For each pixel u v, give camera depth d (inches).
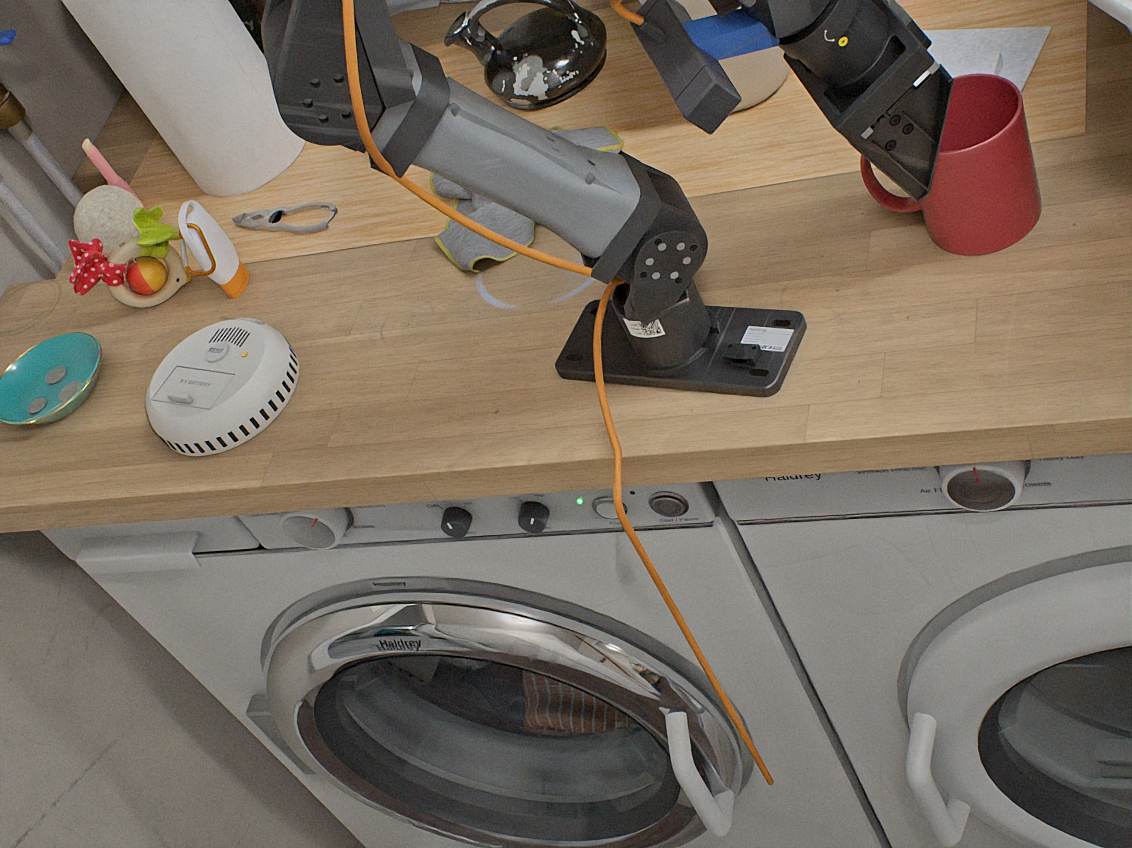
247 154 58.07
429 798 68.62
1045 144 44.68
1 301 60.58
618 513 41.95
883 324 42.41
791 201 47.21
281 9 35.79
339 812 75.03
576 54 54.56
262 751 74.05
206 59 55.38
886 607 51.56
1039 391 38.94
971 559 48.47
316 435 48.34
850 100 39.49
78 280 54.21
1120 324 39.40
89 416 53.47
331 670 59.33
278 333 50.76
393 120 36.04
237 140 57.57
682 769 56.01
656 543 51.36
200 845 69.41
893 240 44.43
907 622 52.01
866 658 54.34
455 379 47.63
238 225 57.94
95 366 53.71
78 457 52.15
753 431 41.61
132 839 65.41
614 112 53.72
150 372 53.87
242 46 56.64
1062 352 39.48
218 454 49.52
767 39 38.13
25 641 60.65
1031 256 42.04
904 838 64.74
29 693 60.66
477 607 55.33
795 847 67.67
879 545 48.88
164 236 54.01
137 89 56.08
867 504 46.94
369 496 47.00
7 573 60.05
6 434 54.56
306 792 77.16
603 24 55.91
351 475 46.50
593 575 53.73
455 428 46.15
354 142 36.30
